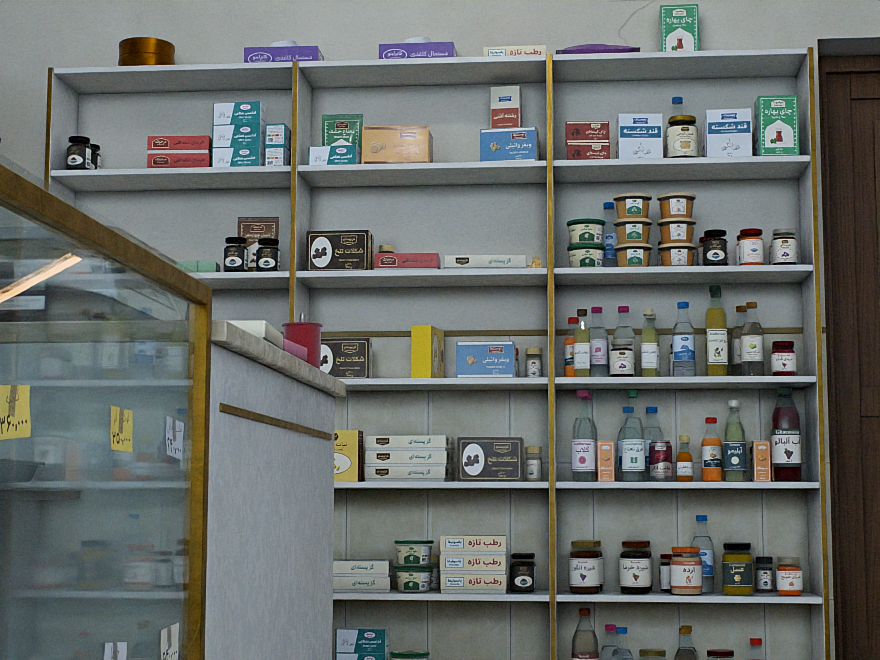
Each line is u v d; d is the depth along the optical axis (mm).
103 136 4673
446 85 4586
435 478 4247
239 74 4475
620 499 4387
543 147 4534
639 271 4228
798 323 4398
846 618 4484
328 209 4576
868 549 4515
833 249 4618
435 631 4393
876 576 4504
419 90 4593
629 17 4556
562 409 4435
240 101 4644
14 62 4731
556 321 4467
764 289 4419
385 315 4520
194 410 1912
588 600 4134
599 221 4299
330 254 4370
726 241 4256
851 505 4522
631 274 4259
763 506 4345
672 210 4286
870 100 4676
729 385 4272
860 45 4557
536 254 4497
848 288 4599
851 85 4673
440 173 4386
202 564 1889
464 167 4314
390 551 4434
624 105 4525
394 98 4597
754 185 4459
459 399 4468
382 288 4530
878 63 4643
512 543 4402
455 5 4614
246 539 2140
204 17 4688
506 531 4408
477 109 4568
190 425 1870
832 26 4493
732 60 4323
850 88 4674
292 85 4390
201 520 1894
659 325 4436
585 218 4290
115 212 4640
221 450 1995
